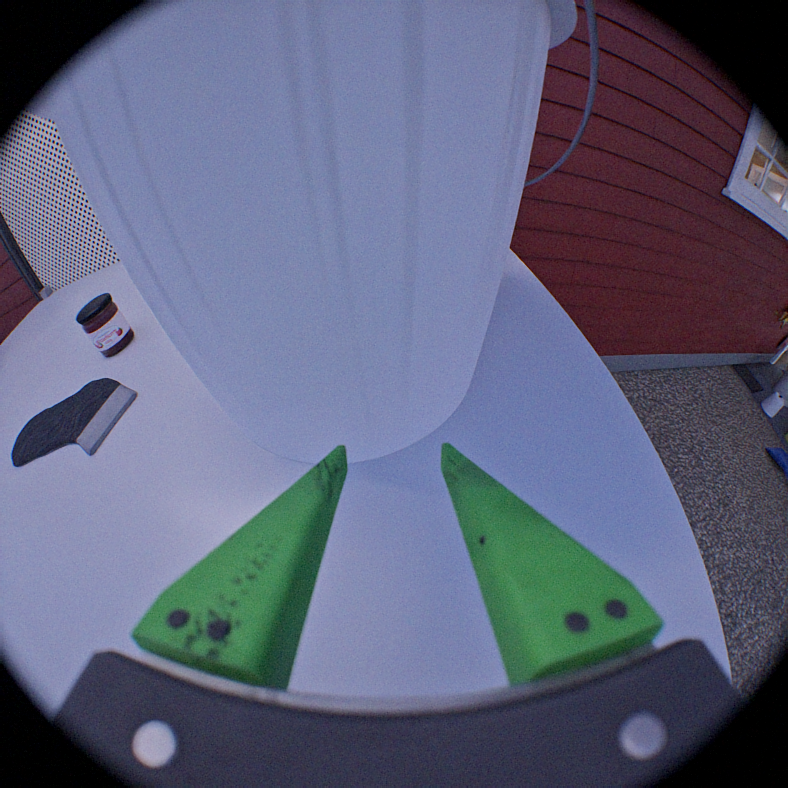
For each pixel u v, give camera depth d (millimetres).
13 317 679
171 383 283
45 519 169
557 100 473
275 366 131
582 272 927
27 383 310
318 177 70
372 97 55
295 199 74
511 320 329
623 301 1029
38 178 343
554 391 259
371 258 97
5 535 145
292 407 158
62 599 127
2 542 139
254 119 52
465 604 155
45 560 144
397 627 148
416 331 135
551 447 222
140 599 145
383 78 51
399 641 142
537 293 371
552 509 190
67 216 474
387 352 138
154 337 344
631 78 367
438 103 61
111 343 313
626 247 831
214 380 154
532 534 63
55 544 156
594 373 273
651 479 194
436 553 177
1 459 207
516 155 94
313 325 114
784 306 952
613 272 921
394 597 160
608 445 219
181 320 114
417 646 140
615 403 247
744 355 1370
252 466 220
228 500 201
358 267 99
